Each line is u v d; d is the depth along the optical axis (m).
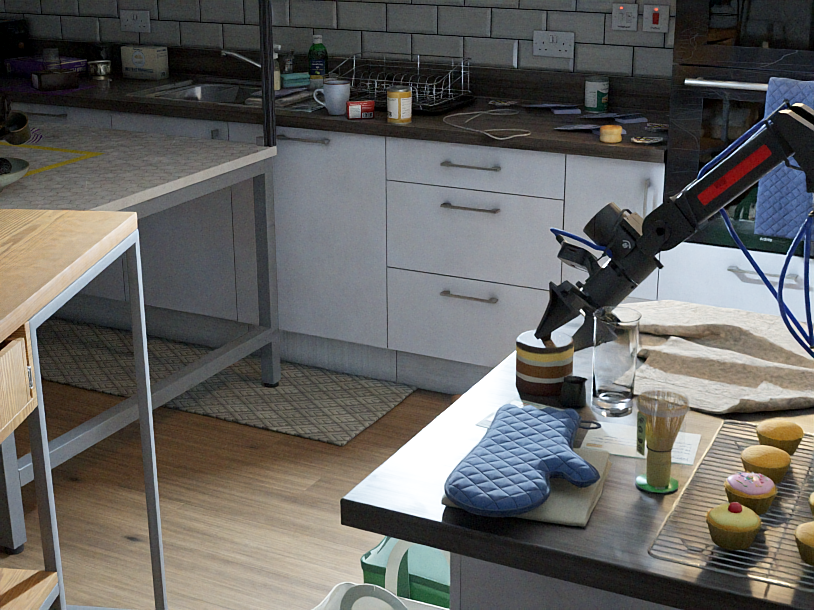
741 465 1.611
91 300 4.782
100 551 3.188
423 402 4.099
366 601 2.422
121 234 2.477
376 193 3.988
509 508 1.429
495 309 3.913
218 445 3.790
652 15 4.004
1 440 1.944
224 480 3.568
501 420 1.647
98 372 4.342
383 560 2.591
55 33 5.162
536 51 4.219
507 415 1.661
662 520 1.473
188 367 3.794
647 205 3.586
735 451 1.650
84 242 2.349
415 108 4.123
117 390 4.179
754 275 3.502
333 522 3.333
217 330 4.538
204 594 2.995
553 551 1.411
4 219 2.513
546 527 1.459
